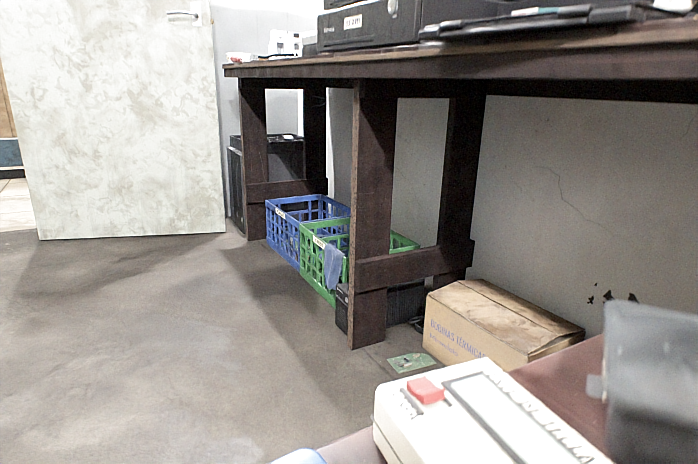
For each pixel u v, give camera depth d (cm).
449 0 83.5
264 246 211.5
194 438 97.4
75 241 211.9
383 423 24.3
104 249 202.9
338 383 116.4
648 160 95.5
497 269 138.2
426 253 130.7
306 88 206.6
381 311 131.9
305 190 221.8
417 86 112.2
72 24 185.9
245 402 108.7
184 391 112.0
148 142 206.6
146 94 200.1
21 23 182.2
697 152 87.4
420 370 122.5
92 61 191.7
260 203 214.7
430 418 22.7
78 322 142.2
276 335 137.7
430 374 26.1
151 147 207.6
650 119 94.1
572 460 20.0
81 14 185.5
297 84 204.0
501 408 23.1
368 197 117.7
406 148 171.1
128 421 101.8
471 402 23.5
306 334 138.6
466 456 20.4
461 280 133.0
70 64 190.3
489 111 132.4
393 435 23.2
